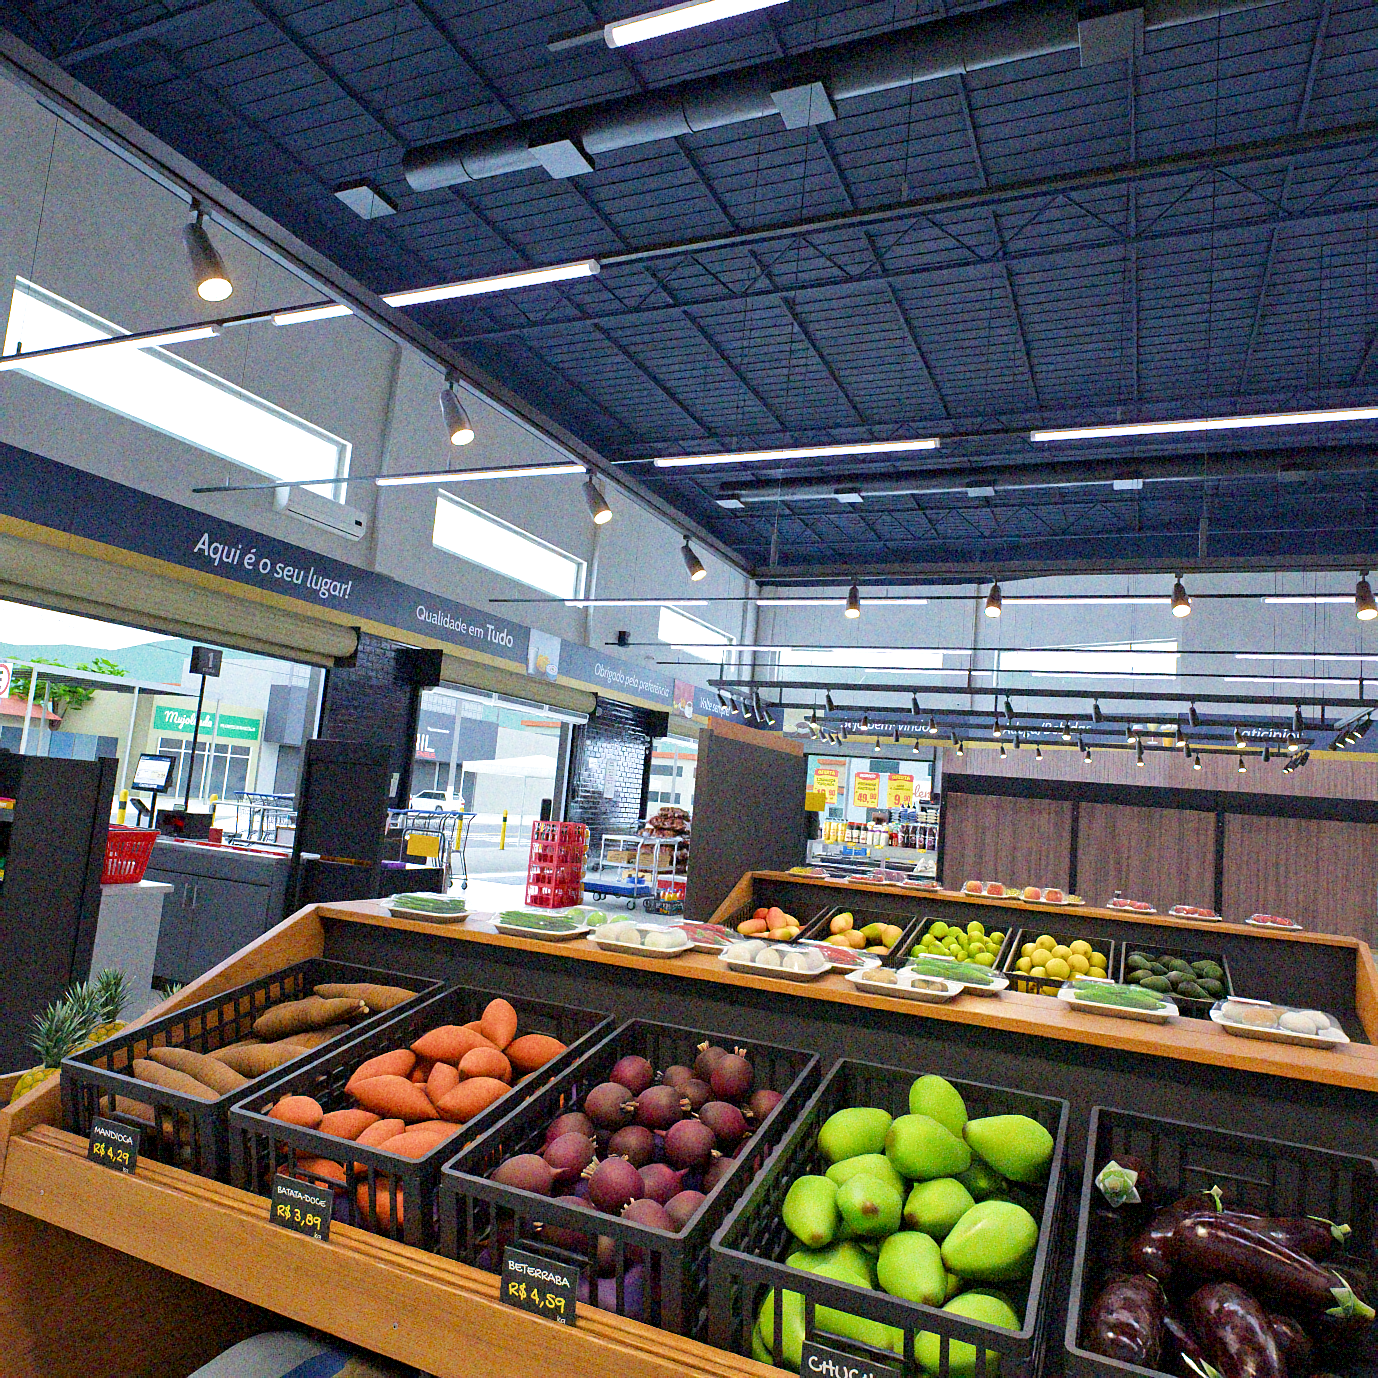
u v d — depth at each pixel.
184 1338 1.931
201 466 10.741
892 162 10.124
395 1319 1.275
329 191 11.341
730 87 8.506
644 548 20.179
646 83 9.322
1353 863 5.855
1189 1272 1.236
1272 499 18.835
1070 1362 0.993
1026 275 11.965
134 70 9.739
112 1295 1.790
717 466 19.688
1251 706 19.508
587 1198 1.388
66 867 3.814
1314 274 11.451
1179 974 3.551
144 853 4.209
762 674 25.764
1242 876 6.076
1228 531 18.418
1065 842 6.511
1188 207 10.447
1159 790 6.326
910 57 7.905
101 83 9.593
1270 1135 1.461
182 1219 1.443
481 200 11.422
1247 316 12.474
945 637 24.085
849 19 8.371
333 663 12.513
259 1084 1.569
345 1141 1.386
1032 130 9.504
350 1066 1.753
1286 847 6.003
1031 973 3.687
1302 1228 1.278
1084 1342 1.055
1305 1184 1.375
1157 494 19.108
